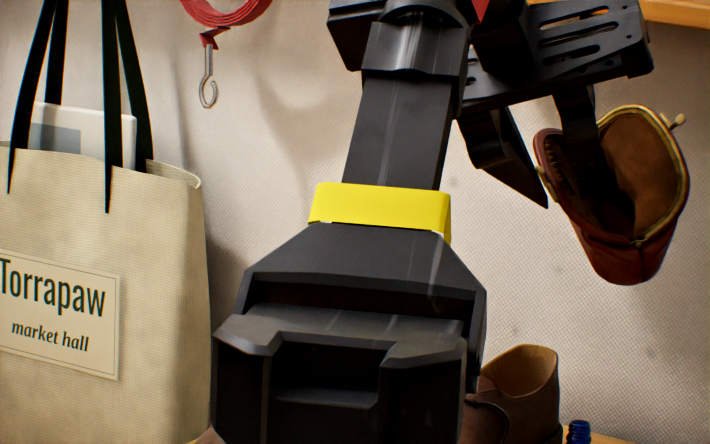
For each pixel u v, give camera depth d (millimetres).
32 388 1925
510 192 1708
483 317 821
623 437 1688
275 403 755
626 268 1150
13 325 1920
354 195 863
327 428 754
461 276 829
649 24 1605
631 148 1183
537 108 1678
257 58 1834
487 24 1060
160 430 1844
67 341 1883
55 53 1908
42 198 1893
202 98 1780
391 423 764
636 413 1677
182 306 1822
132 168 1867
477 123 1103
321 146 1811
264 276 836
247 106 1851
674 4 1405
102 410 1879
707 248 1612
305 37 1800
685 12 1401
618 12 1083
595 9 1093
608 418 1693
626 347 1671
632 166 1177
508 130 1146
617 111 1198
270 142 1843
